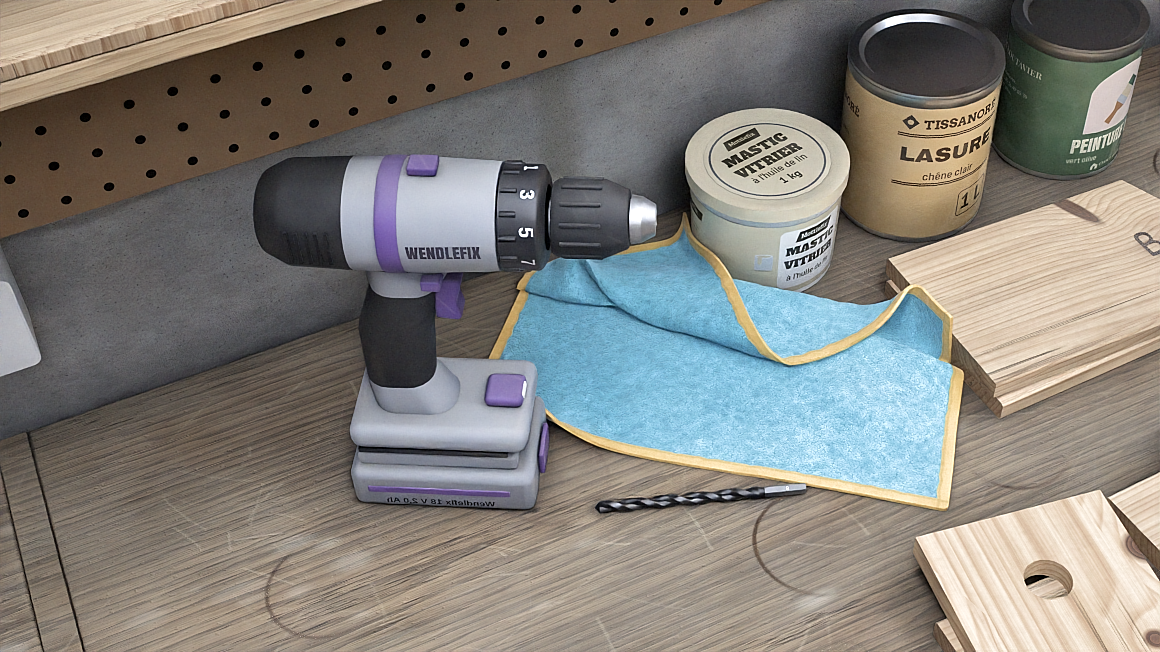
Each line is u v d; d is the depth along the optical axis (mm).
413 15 881
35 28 647
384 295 832
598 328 1039
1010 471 935
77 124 830
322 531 927
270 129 889
